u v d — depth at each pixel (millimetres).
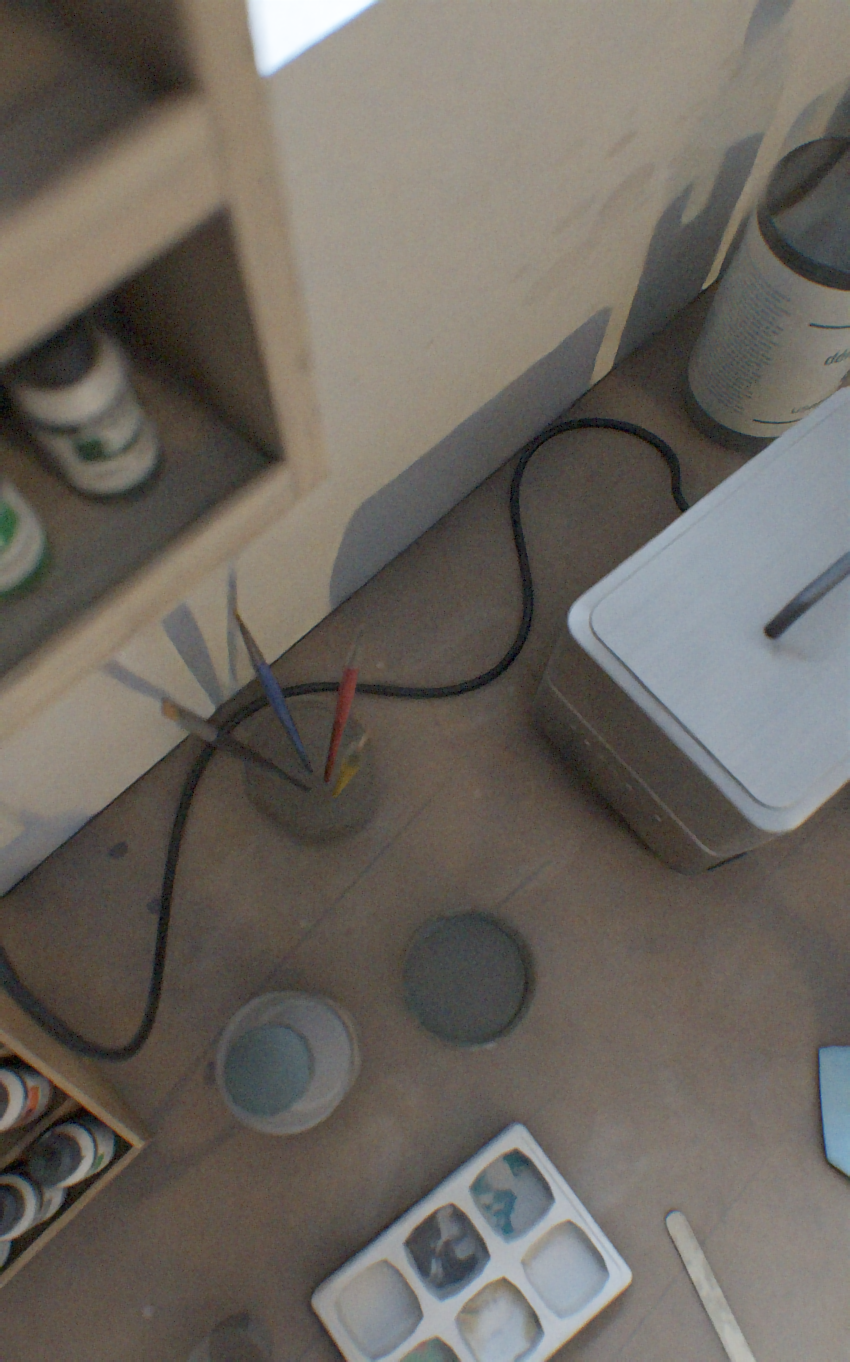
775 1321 473
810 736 408
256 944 525
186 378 271
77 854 539
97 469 241
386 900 533
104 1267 476
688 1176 492
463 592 592
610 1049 511
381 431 462
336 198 316
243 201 173
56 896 532
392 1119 499
